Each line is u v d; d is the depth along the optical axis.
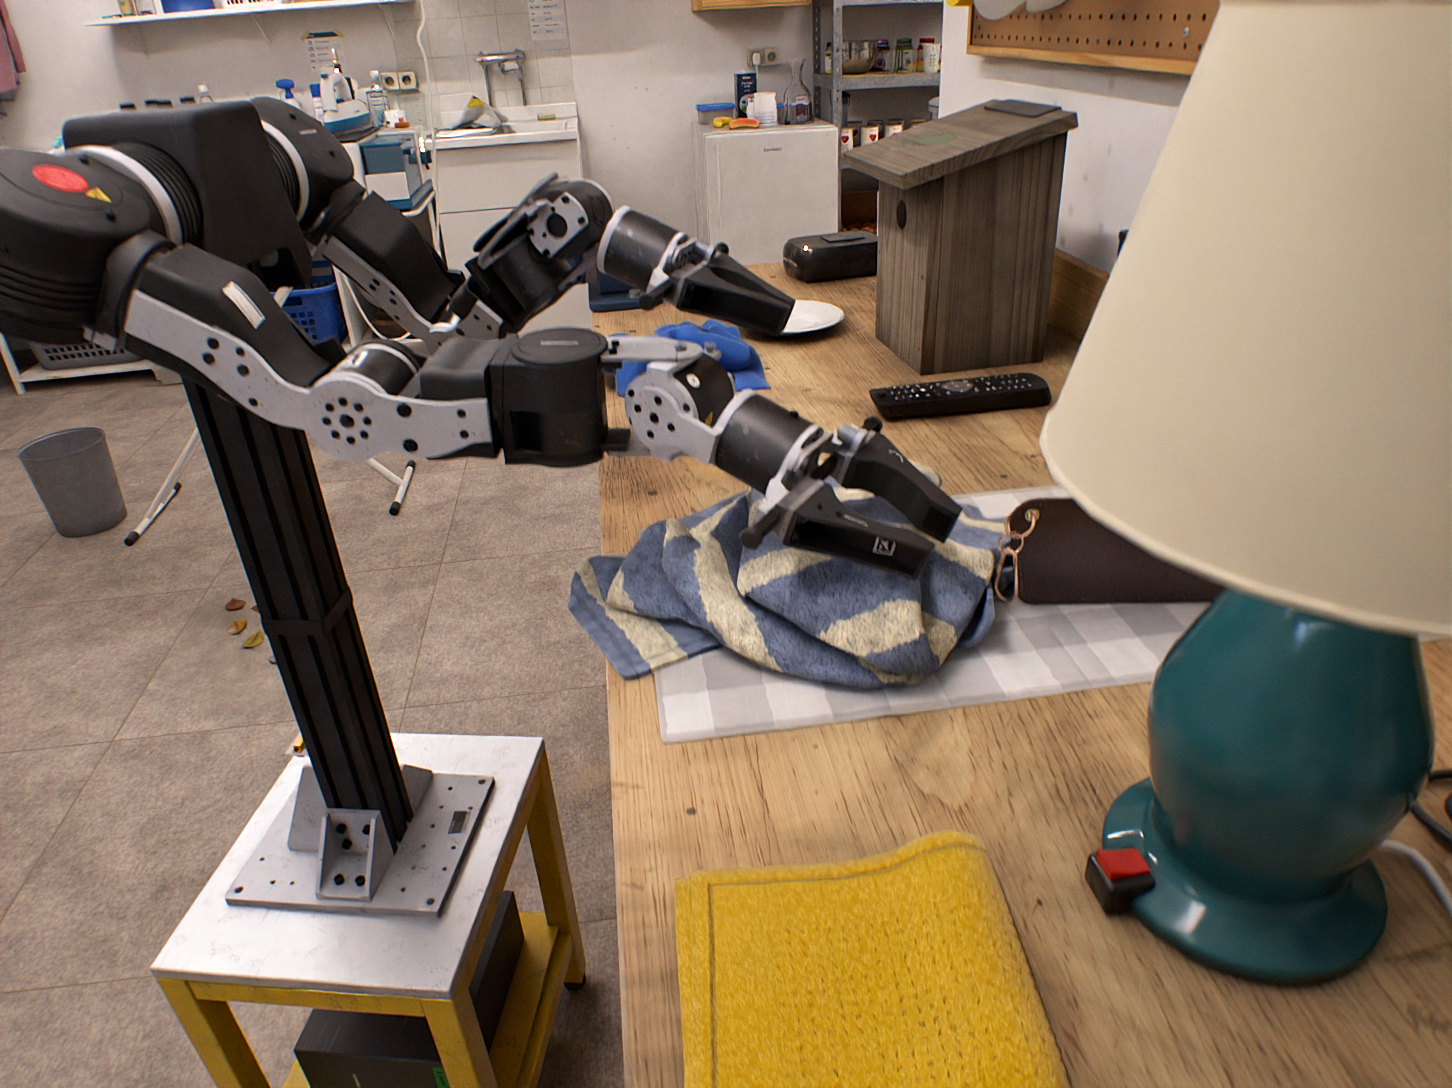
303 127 0.842
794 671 0.593
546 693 2.047
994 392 0.962
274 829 1.072
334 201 0.849
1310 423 0.259
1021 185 0.992
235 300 0.596
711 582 0.637
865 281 1.451
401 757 1.187
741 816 0.501
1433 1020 0.378
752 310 0.752
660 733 0.562
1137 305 0.309
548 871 1.284
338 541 2.700
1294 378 0.260
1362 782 0.351
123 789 1.834
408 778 1.070
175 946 0.947
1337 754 0.350
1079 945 0.421
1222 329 0.276
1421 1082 0.356
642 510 0.816
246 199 0.718
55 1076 1.311
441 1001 0.903
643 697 0.593
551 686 2.068
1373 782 0.351
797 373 1.100
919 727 0.556
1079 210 1.167
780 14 4.139
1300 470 0.262
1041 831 0.481
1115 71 1.048
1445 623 0.251
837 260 1.440
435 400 0.609
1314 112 0.249
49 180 0.565
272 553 0.848
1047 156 0.983
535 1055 1.182
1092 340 0.342
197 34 3.870
